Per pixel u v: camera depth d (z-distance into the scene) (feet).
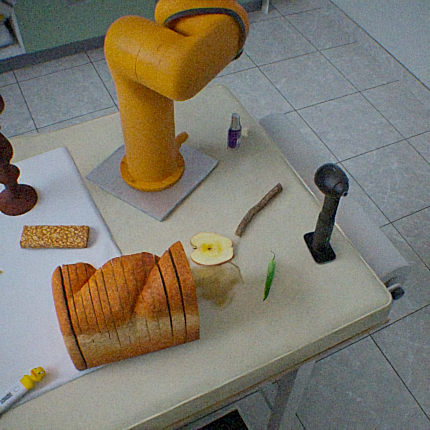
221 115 3.907
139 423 2.597
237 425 4.225
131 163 3.311
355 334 3.128
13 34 7.498
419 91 7.769
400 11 7.528
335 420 4.975
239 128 3.582
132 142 3.146
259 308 2.999
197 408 2.760
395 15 7.649
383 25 7.956
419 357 5.411
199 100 3.989
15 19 6.909
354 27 8.537
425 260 6.130
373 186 6.743
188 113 3.894
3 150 2.911
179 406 2.669
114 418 2.582
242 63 8.038
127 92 2.868
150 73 2.634
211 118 3.880
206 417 4.908
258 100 7.552
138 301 2.518
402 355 5.412
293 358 2.917
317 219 3.077
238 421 4.244
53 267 3.047
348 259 3.240
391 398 5.137
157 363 2.765
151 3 7.669
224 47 2.732
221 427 4.206
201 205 3.397
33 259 3.068
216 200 3.430
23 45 7.218
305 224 3.371
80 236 3.127
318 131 7.263
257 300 3.028
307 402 5.060
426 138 7.357
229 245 3.201
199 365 2.777
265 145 3.755
